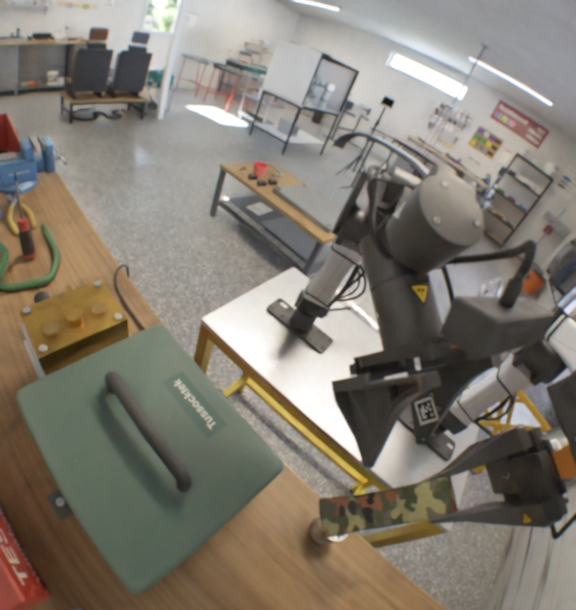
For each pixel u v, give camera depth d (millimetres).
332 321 925
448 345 208
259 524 411
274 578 360
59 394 299
